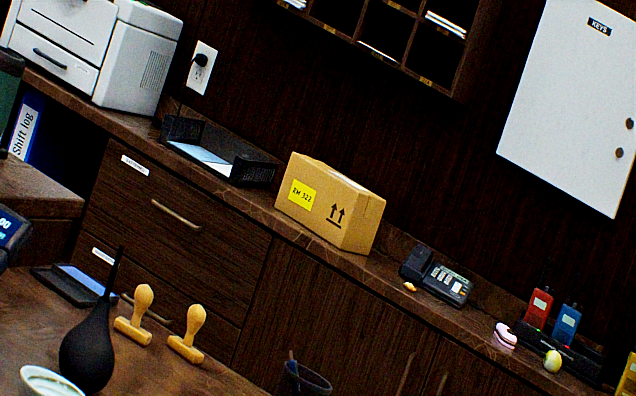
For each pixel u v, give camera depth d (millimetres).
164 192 3478
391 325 3303
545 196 3648
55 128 3810
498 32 3691
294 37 3857
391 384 3301
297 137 3851
